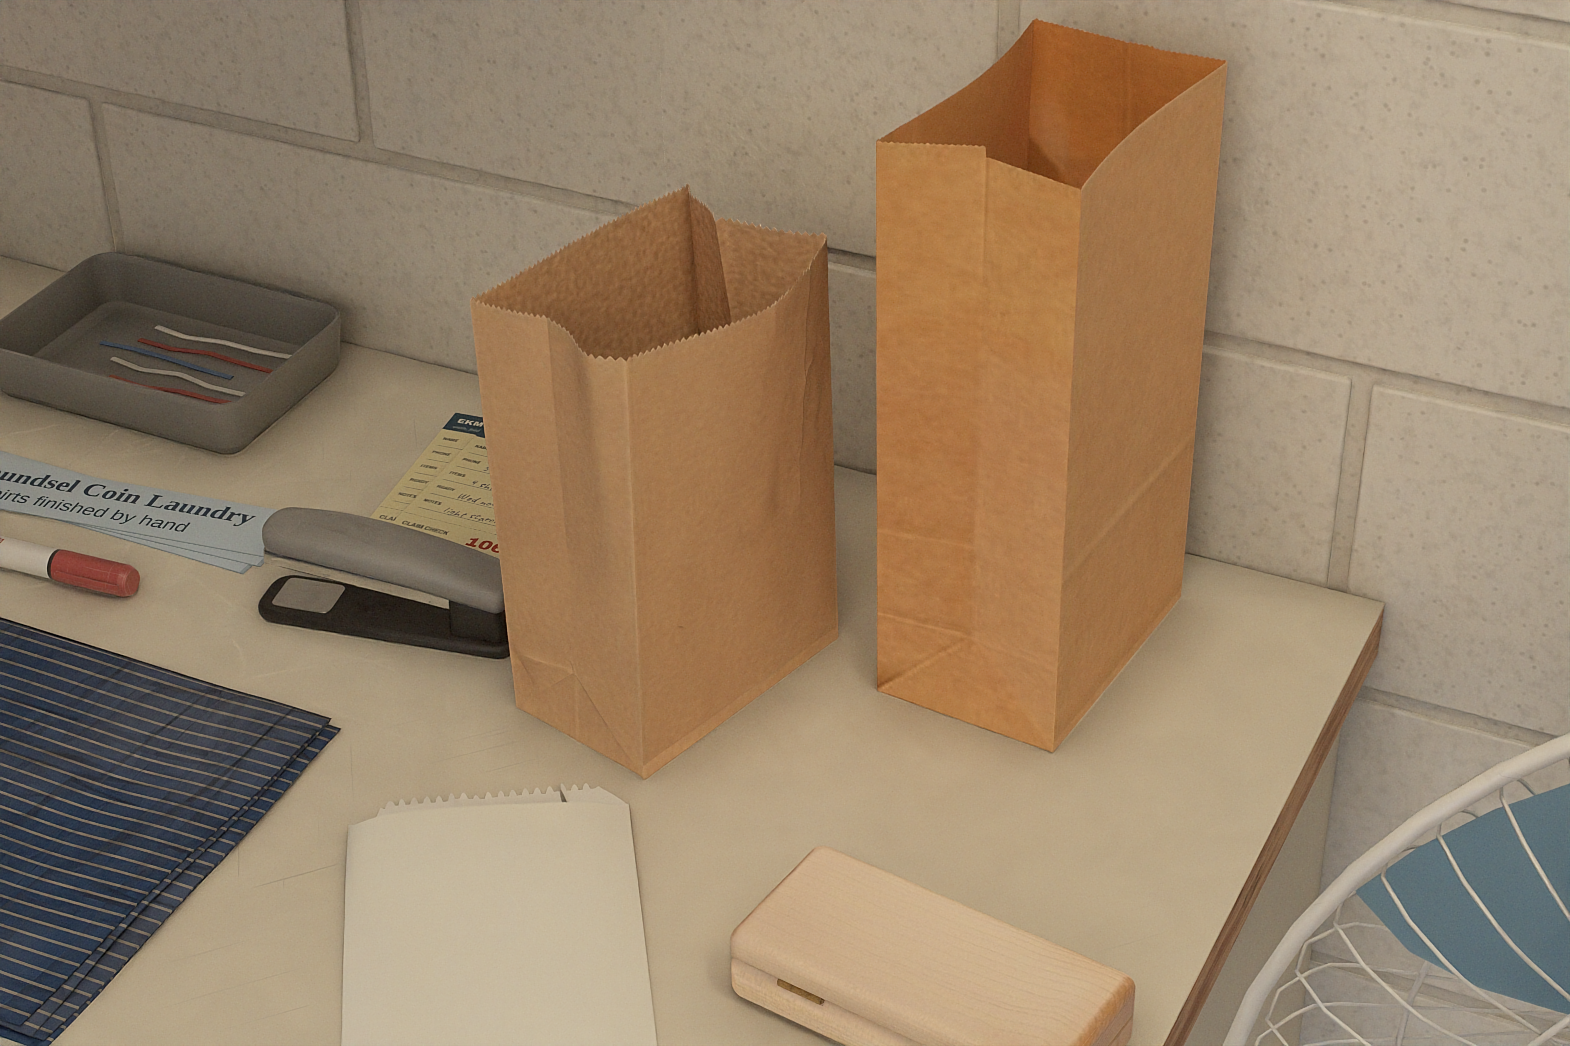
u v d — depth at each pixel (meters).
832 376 1.572
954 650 1.389
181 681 1.432
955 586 1.366
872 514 1.559
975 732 1.395
